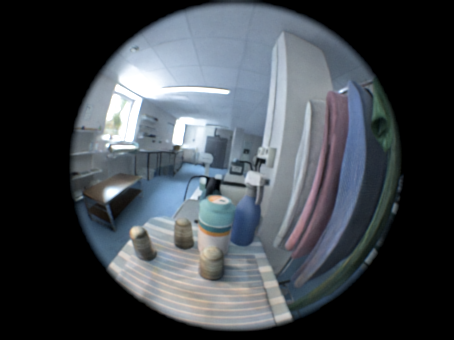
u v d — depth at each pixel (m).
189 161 6.977
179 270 0.155
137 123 2.371
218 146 6.450
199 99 2.654
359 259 0.104
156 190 2.308
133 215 1.204
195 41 0.715
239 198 0.671
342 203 0.181
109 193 0.831
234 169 0.647
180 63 1.132
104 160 1.376
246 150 6.549
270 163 0.648
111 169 1.638
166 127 4.218
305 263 0.222
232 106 2.965
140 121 2.476
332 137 0.244
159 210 1.617
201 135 6.829
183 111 3.828
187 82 1.758
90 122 0.745
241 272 0.186
